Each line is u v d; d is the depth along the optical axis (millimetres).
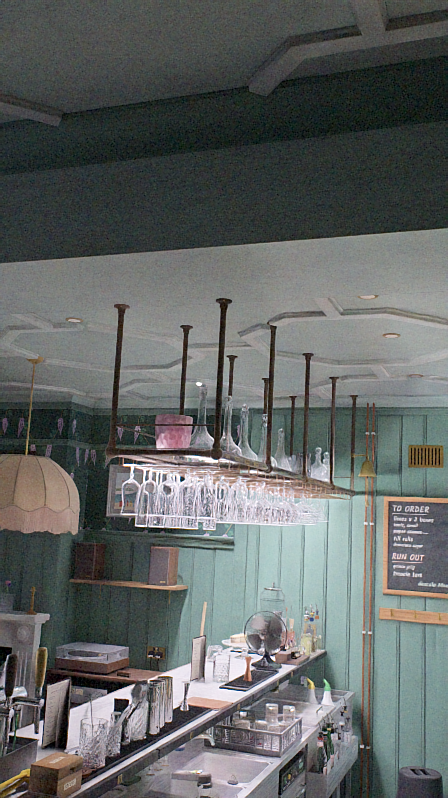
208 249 2611
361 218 2430
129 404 6478
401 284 2878
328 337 4092
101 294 3195
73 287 3118
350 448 5828
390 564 5579
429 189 2373
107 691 5744
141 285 3046
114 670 5825
